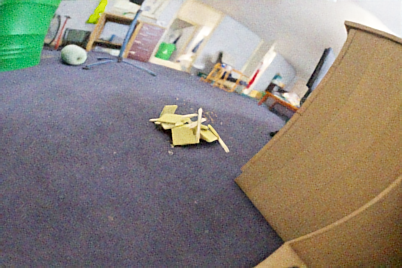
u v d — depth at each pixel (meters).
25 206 0.123
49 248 0.086
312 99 0.320
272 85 4.705
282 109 3.456
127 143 0.444
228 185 0.457
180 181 0.397
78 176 0.262
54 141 0.299
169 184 0.371
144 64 2.155
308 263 0.155
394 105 0.145
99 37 1.983
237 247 0.248
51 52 1.042
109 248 0.156
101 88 0.720
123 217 0.233
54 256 0.078
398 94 0.132
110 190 0.277
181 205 0.323
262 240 0.282
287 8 1.291
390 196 0.098
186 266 0.173
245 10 1.960
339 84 0.258
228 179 0.486
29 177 0.178
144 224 0.238
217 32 2.843
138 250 0.177
